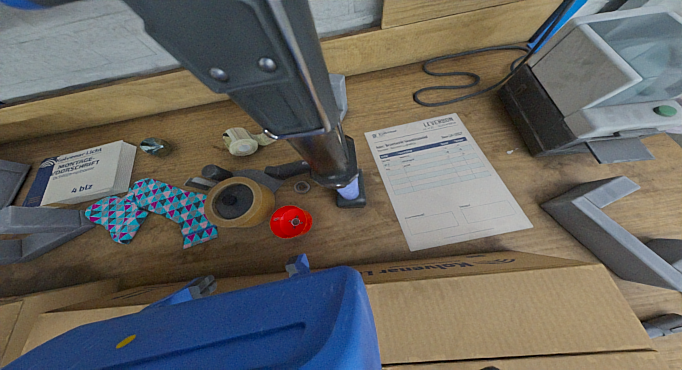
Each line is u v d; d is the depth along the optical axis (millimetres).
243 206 301
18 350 221
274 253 315
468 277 182
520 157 332
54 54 359
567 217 268
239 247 325
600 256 258
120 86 391
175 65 416
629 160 250
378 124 393
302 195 350
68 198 371
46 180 396
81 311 210
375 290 187
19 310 228
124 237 342
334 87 330
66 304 263
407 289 184
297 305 88
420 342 168
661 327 219
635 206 283
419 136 370
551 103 286
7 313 218
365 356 62
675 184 288
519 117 341
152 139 386
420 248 293
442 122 377
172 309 107
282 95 59
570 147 286
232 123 440
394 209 320
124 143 421
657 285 220
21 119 434
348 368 53
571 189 297
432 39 395
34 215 309
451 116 380
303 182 355
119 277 327
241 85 50
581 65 244
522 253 250
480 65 424
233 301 102
